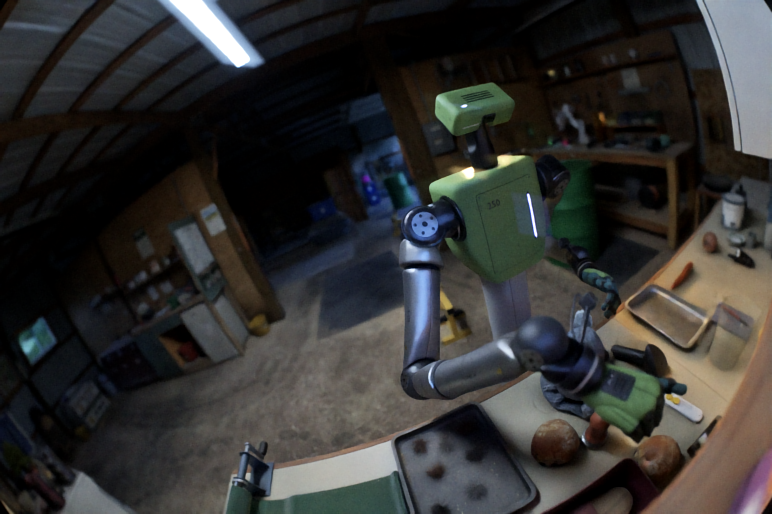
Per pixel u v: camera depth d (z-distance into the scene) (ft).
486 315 6.980
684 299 1.498
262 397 6.965
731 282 1.203
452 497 1.266
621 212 7.029
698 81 3.089
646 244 6.119
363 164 29.829
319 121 28.130
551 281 7.007
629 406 0.635
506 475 1.265
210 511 3.388
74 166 5.047
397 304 9.289
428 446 1.708
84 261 8.688
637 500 0.593
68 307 8.979
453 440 1.681
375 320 8.873
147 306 9.791
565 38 7.562
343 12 6.497
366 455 1.807
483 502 1.155
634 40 4.389
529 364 0.936
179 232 8.172
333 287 12.783
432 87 9.600
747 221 1.413
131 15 2.005
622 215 7.026
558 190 2.263
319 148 31.916
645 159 5.240
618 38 5.178
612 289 1.555
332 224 20.960
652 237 6.201
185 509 3.348
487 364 1.134
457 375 1.324
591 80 7.248
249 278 10.716
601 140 7.655
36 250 5.960
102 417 7.437
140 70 3.867
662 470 0.609
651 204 5.985
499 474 1.293
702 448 0.188
